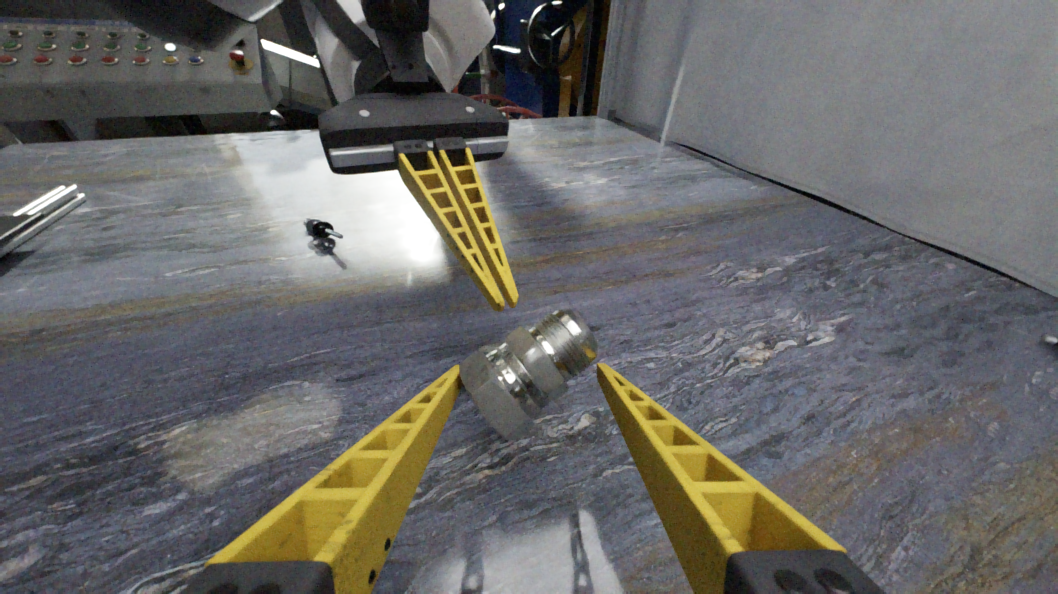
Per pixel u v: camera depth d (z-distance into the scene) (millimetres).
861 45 478
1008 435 235
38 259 359
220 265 361
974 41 389
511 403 145
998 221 400
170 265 358
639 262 393
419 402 125
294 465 204
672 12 757
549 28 1742
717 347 292
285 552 68
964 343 306
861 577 53
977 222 415
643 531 183
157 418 224
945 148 422
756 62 608
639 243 428
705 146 750
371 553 71
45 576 161
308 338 284
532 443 220
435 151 224
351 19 219
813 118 550
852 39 485
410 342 284
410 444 94
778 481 206
